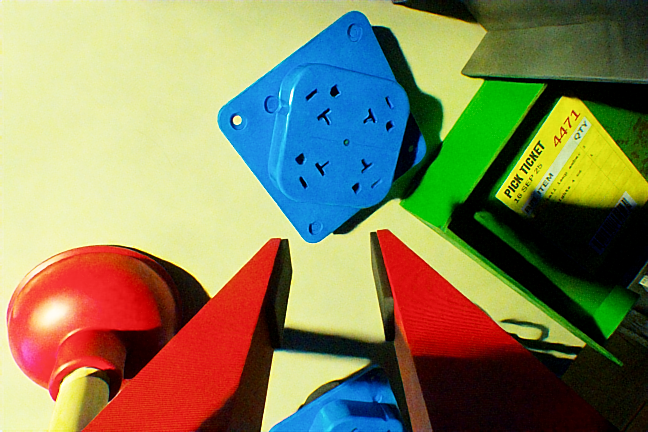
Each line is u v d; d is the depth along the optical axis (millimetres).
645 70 188
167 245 266
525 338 440
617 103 366
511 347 63
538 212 375
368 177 248
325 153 233
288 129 220
